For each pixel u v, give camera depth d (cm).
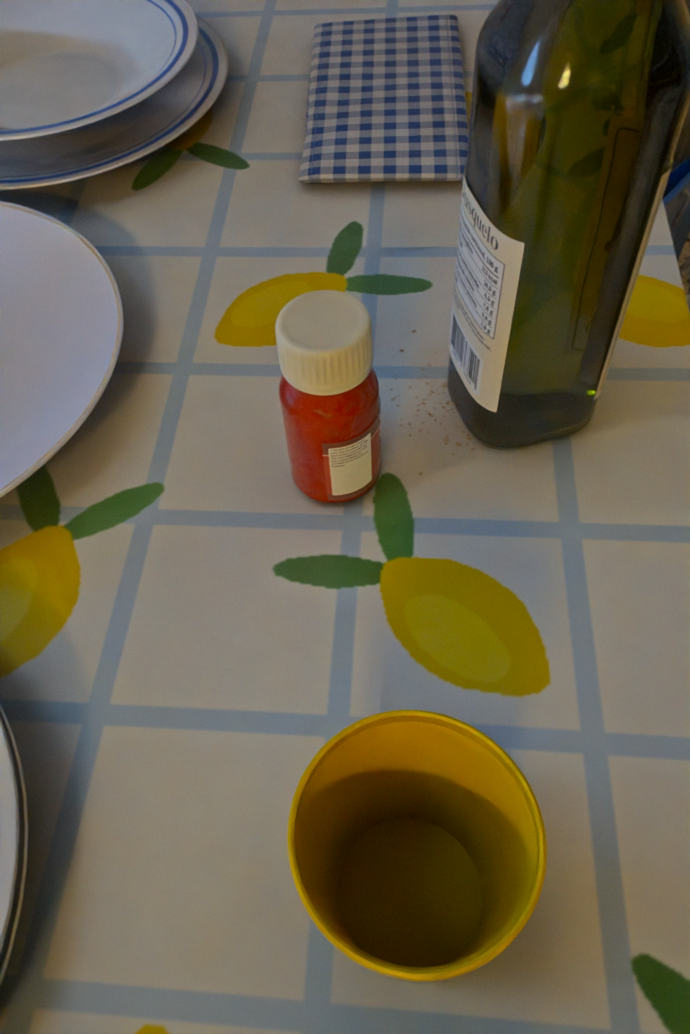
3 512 41.6
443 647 35.9
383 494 40.8
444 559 38.4
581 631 36.0
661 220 51.3
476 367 38.3
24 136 52.6
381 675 35.3
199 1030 28.5
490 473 41.1
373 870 30.6
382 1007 28.5
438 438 42.6
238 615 37.4
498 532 39.1
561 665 35.1
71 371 45.0
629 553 38.0
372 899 30.1
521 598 37.0
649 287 48.0
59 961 29.9
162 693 35.5
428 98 58.3
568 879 30.4
